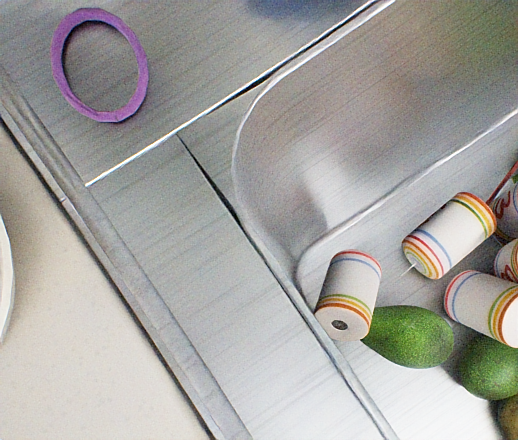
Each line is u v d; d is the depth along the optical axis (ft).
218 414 0.591
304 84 0.713
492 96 1.343
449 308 1.404
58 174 0.630
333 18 0.671
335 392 0.607
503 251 1.382
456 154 1.574
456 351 1.494
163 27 0.669
